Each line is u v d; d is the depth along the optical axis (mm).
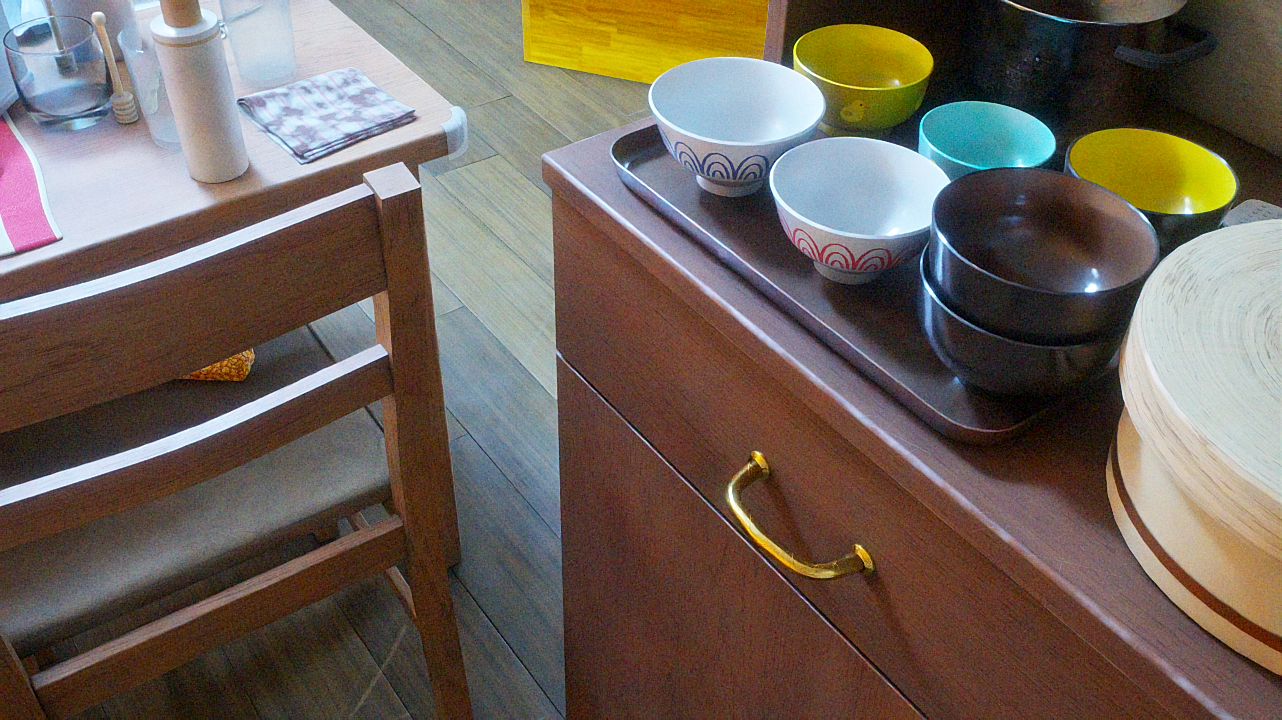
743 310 735
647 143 863
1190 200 735
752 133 848
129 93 1164
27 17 1278
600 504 1033
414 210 901
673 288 782
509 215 2294
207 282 832
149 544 1110
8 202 1060
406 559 1220
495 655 1546
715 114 851
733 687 950
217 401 1259
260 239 842
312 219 862
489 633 1572
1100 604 573
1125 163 751
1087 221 666
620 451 958
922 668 719
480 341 2013
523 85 2676
